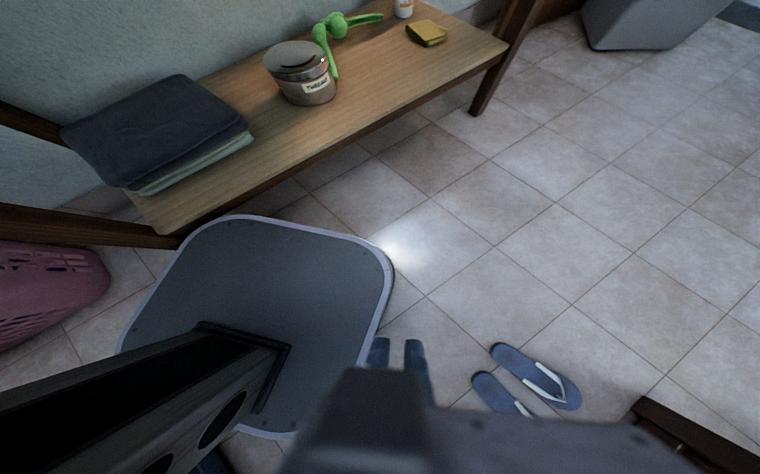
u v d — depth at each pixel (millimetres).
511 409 495
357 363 325
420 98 506
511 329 561
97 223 319
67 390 182
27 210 262
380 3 588
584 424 74
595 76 827
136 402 185
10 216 243
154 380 214
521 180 696
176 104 395
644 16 735
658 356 533
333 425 52
